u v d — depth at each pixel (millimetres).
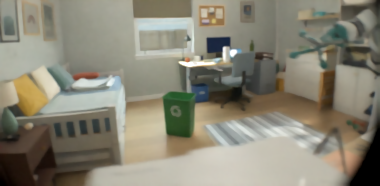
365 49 2419
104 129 1580
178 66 3814
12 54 1684
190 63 3388
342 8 2478
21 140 1152
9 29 1633
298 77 3317
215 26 3887
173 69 3795
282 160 322
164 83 3786
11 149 1030
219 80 3082
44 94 1937
